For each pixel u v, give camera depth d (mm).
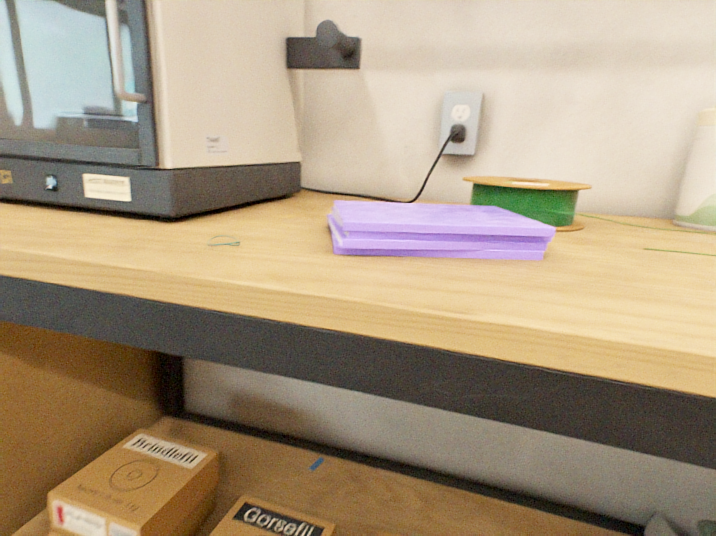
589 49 863
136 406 1294
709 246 631
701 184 762
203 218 652
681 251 582
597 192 915
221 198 686
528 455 1092
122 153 578
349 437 1231
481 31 908
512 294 382
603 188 911
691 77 830
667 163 870
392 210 563
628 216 897
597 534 1014
